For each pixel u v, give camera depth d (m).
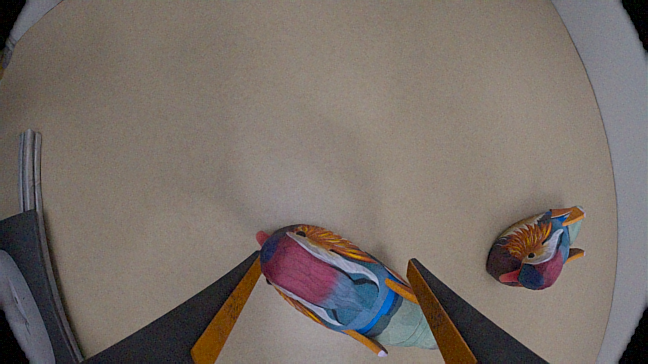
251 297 0.165
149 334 0.059
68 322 0.133
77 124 0.154
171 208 0.163
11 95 0.135
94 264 0.147
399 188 0.190
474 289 0.192
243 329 0.161
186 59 0.175
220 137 0.174
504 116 0.217
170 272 0.157
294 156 0.180
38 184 0.138
